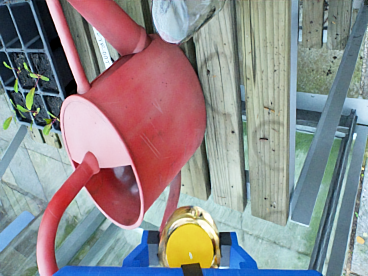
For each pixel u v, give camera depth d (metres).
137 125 0.305
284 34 0.302
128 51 0.347
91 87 0.309
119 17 0.326
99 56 0.462
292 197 0.414
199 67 0.373
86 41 0.464
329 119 0.564
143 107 0.314
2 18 0.487
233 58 0.345
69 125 0.325
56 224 0.281
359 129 1.077
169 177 0.354
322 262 0.721
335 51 1.042
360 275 1.388
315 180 0.463
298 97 1.180
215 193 0.452
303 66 1.121
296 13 0.328
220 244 0.260
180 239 0.248
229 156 0.407
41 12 0.430
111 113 0.293
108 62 0.455
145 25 0.392
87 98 0.292
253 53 0.328
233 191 0.430
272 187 0.390
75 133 0.321
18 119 0.581
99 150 0.306
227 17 0.326
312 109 1.171
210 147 0.419
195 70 0.394
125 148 0.289
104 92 0.303
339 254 0.754
